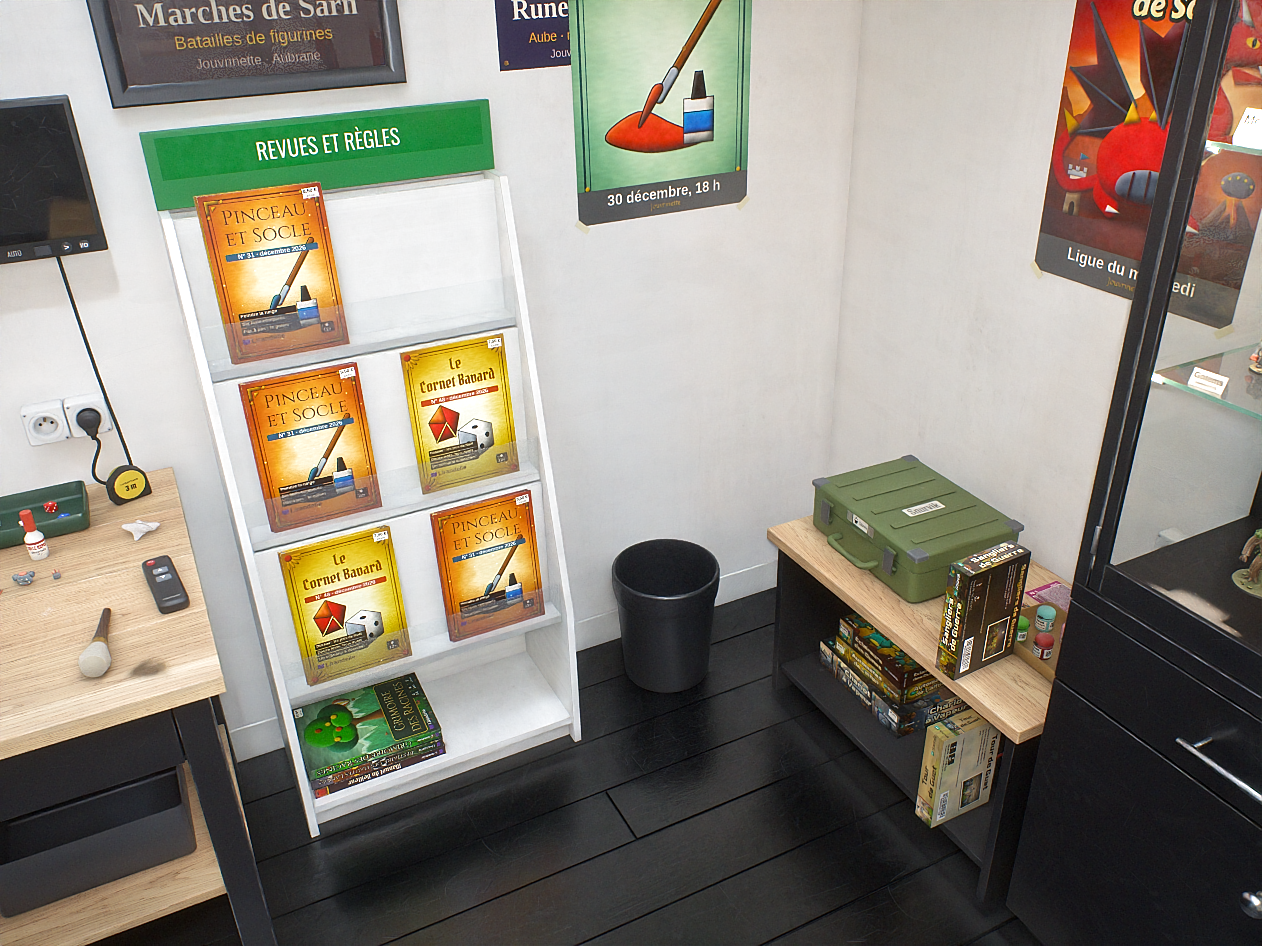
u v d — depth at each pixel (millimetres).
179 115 1776
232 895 1628
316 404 1922
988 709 1789
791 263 2488
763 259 2446
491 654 2538
